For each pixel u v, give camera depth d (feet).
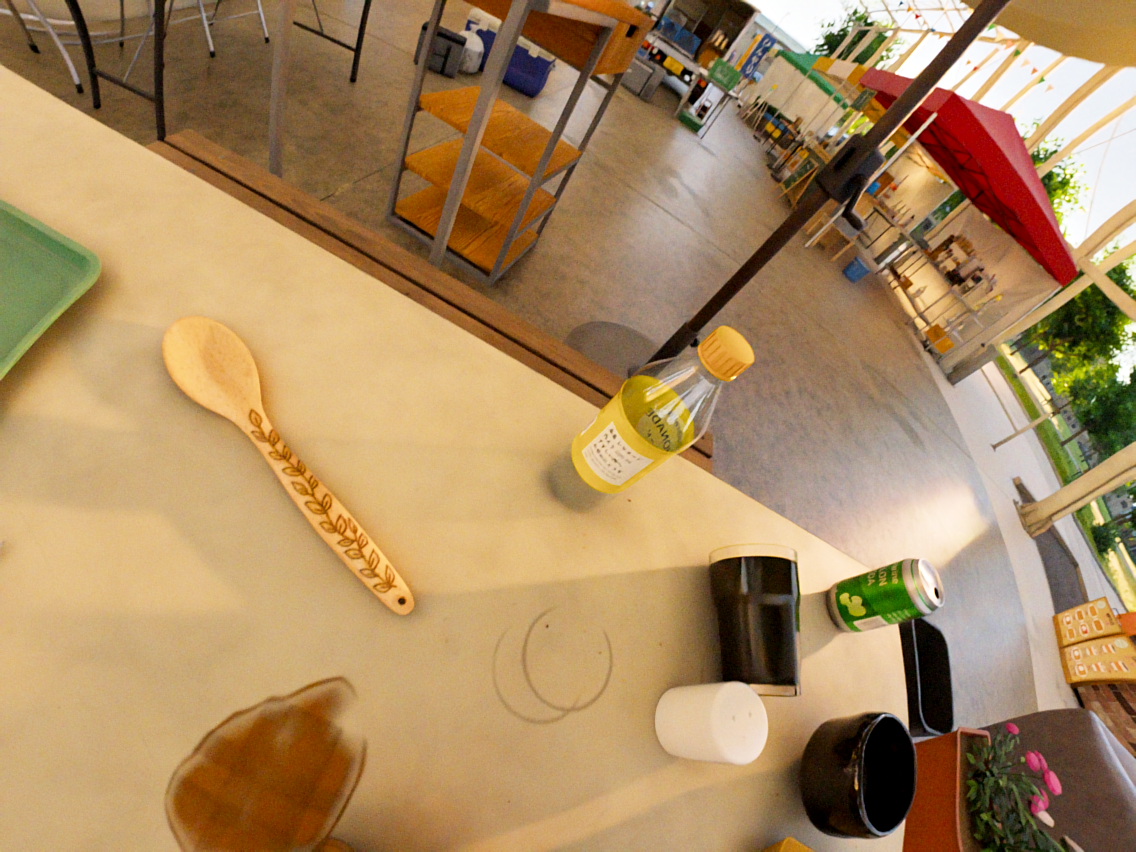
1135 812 1.828
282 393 1.021
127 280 0.951
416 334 1.332
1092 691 7.877
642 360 5.357
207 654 0.666
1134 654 7.266
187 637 0.663
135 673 0.575
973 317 15.151
